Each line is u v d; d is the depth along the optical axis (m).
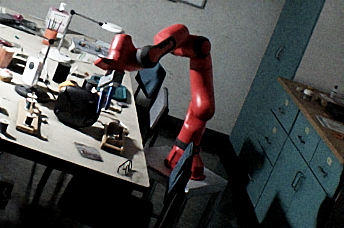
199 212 5.484
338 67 6.014
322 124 4.985
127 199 4.020
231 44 6.980
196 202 5.645
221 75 7.029
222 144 7.129
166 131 6.998
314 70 6.024
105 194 3.991
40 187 4.591
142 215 3.890
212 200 4.353
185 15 6.952
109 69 3.782
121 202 3.554
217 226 5.345
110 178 3.468
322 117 5.185
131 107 4.523
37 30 5.475
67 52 5.194
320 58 6.007
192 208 5.514
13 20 4.091
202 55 4.072
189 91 7.062
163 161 4.313
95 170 3.464
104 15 6.975
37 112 3.856
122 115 4.329
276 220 5.084
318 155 4.823
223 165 6.619
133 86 7.070
